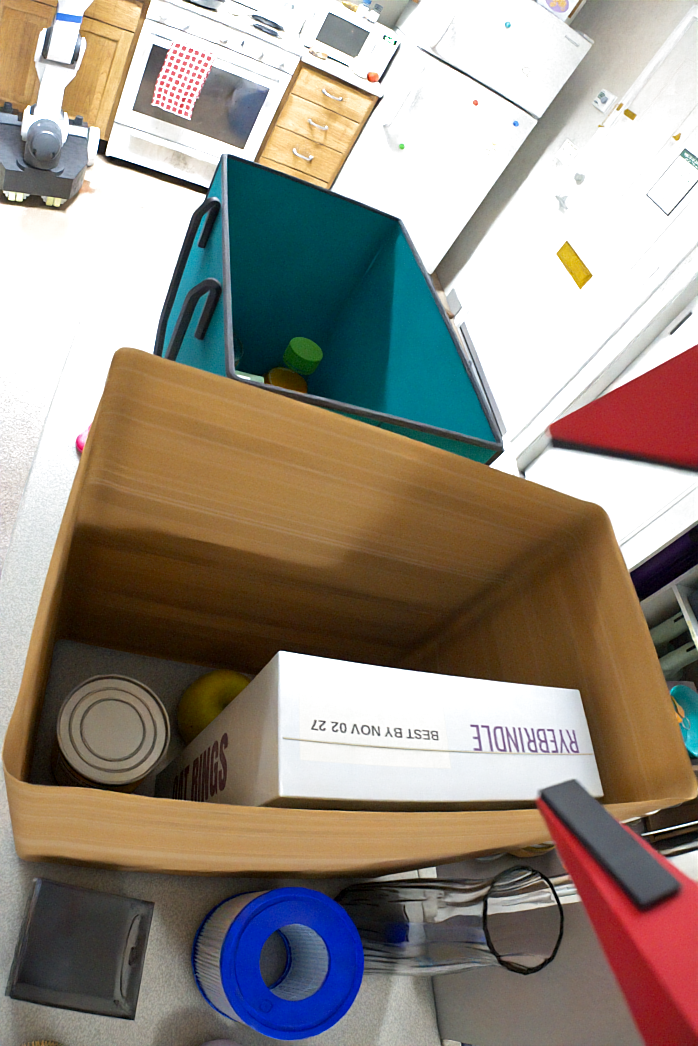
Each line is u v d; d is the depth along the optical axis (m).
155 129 2.662
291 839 0.231
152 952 0.365
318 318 0.688
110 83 2.473
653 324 2.109
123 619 0.456
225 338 0.341
